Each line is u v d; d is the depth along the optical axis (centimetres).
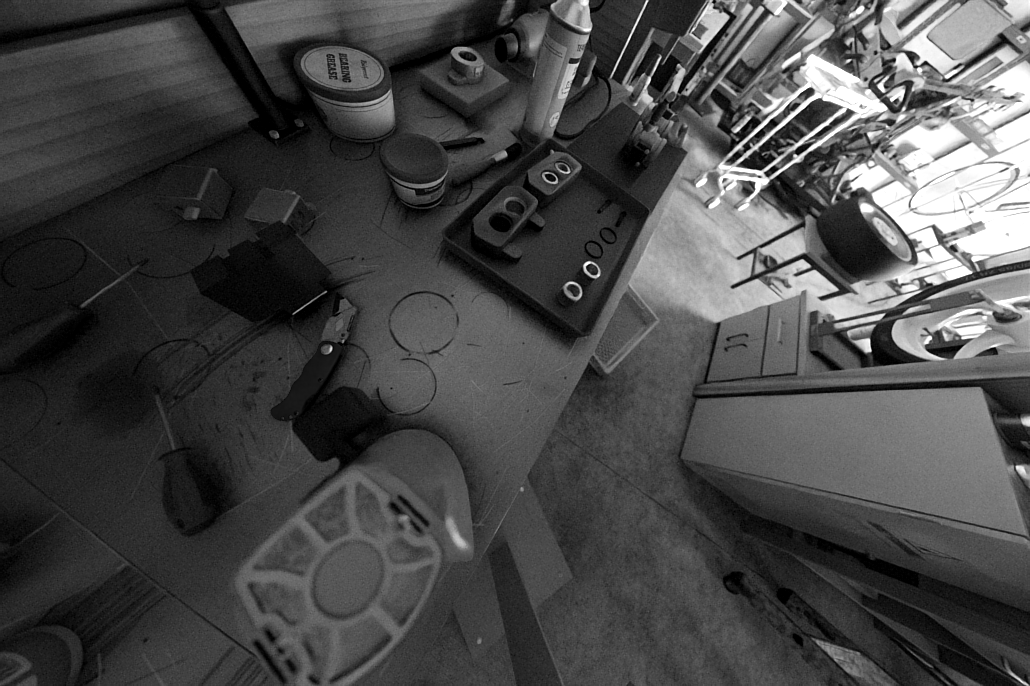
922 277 264.5
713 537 120.2
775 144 238.1
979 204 258.6
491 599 89.8
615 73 72.6
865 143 201.8
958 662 103.6
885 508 61.7
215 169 25.5
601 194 41.9
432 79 37.9
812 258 141.3
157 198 22.1
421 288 28.8
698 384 148.4
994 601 65.7
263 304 20.4
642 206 40.5
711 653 102.8
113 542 16.5
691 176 226.8
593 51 55.8
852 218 125.4
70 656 14.1
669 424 134.4
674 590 107.6
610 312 34.6
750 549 123.1
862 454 71.2
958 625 66.6
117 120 21.4
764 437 98.2
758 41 277.2
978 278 80.3
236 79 24.8
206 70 24.1
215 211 24.6
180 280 22.8
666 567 110.0
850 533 81.0
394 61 39.5
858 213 124.4
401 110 37.4
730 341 146.1
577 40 28.6
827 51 191.0
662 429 132.3
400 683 18.0
